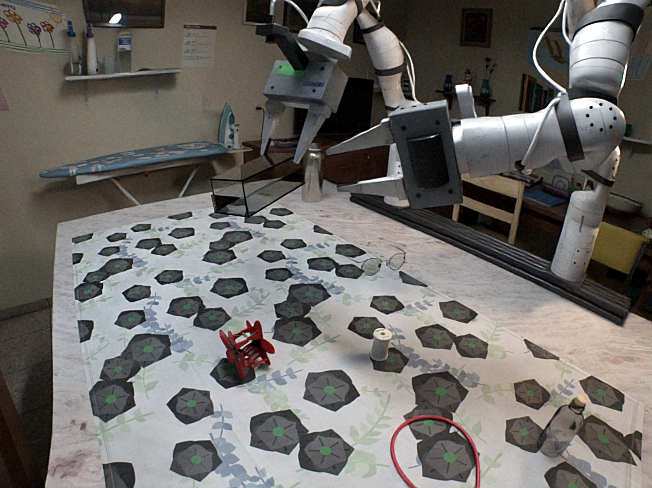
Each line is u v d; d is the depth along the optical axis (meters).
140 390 0.426
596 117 0.306
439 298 0.716
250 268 0.780
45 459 0.939
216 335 0.563
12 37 1.215
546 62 2.010
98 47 1.430
